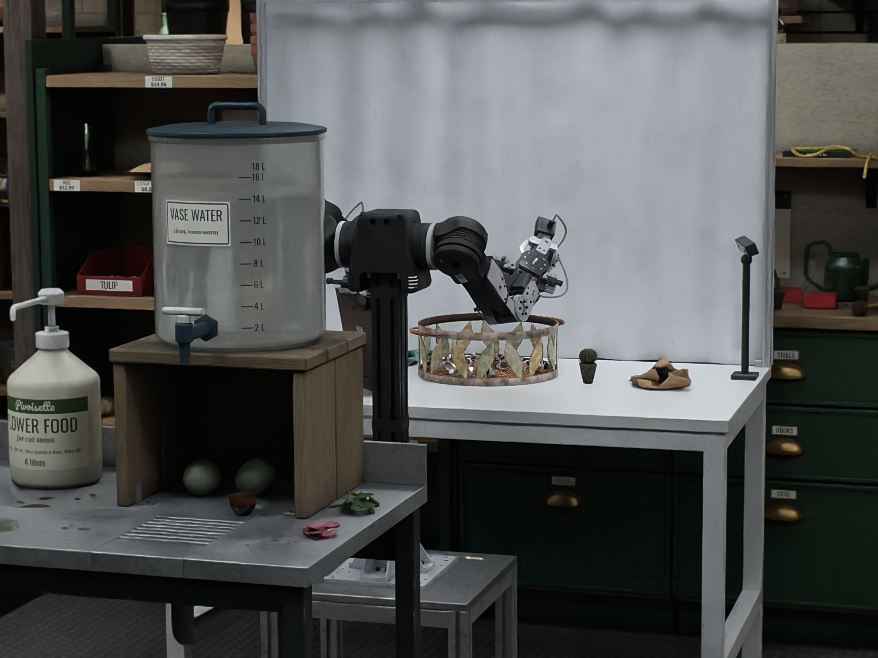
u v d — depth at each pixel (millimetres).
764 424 5316
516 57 5409
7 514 3446
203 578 3156
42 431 3600
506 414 4762
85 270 6165
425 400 4889
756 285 5321
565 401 4866
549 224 4764
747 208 5303
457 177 5496
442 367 5257
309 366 3366
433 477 6313
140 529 3350
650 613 5803
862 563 5544
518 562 5820
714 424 4638
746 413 4982
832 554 5563
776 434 5561
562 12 5361
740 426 4890
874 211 5830
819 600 5590
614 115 5368
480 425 4792
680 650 5614
